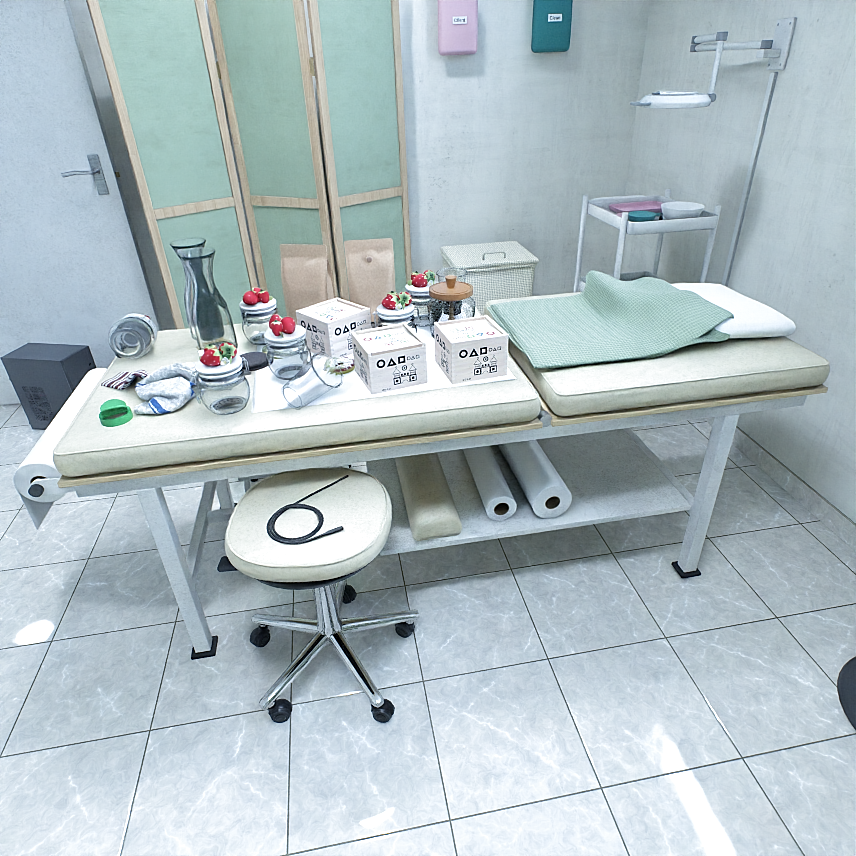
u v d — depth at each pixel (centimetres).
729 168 221.7
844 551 185.3
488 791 127.5
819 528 194.6
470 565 185.2
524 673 151.8
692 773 129.3
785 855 115.5
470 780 129.6
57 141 231.9
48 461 132.0
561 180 291.1
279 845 119.9
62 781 132.2
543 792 126.9
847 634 158.9
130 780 131.9
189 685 152.0
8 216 243.8
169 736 140.4
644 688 147.1
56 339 272.3
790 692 145.0
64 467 122.2
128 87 218.0
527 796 126.4
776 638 158.5
